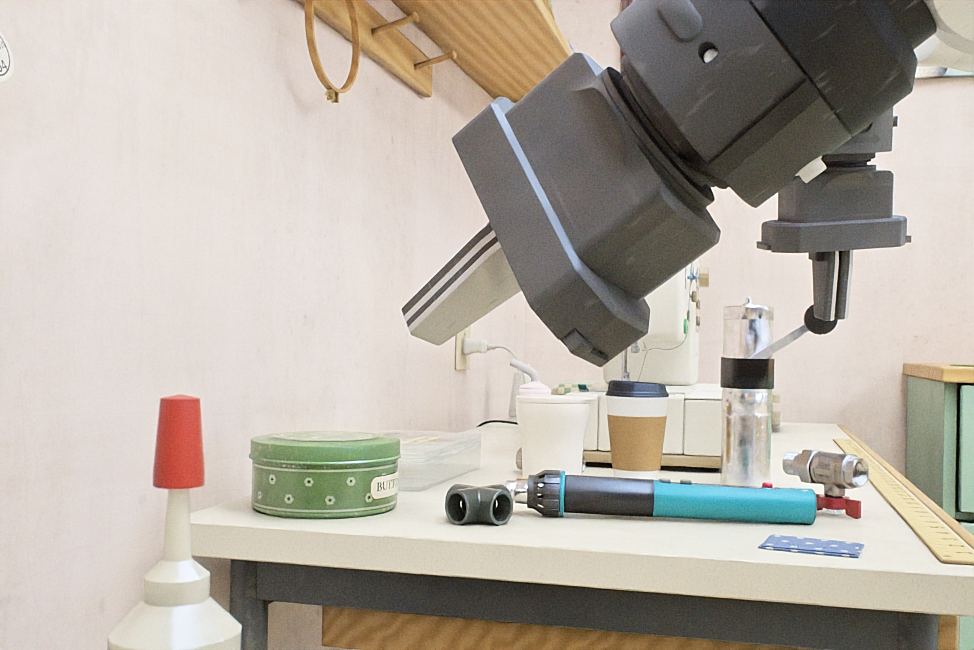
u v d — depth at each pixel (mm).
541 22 1401
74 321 717
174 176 839
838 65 317
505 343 1985
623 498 825
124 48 769
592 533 769
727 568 687
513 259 365
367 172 1259
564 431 972
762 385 1005
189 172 861
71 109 711
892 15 315
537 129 379
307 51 1085
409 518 820
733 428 1017
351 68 1120
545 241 359
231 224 932
